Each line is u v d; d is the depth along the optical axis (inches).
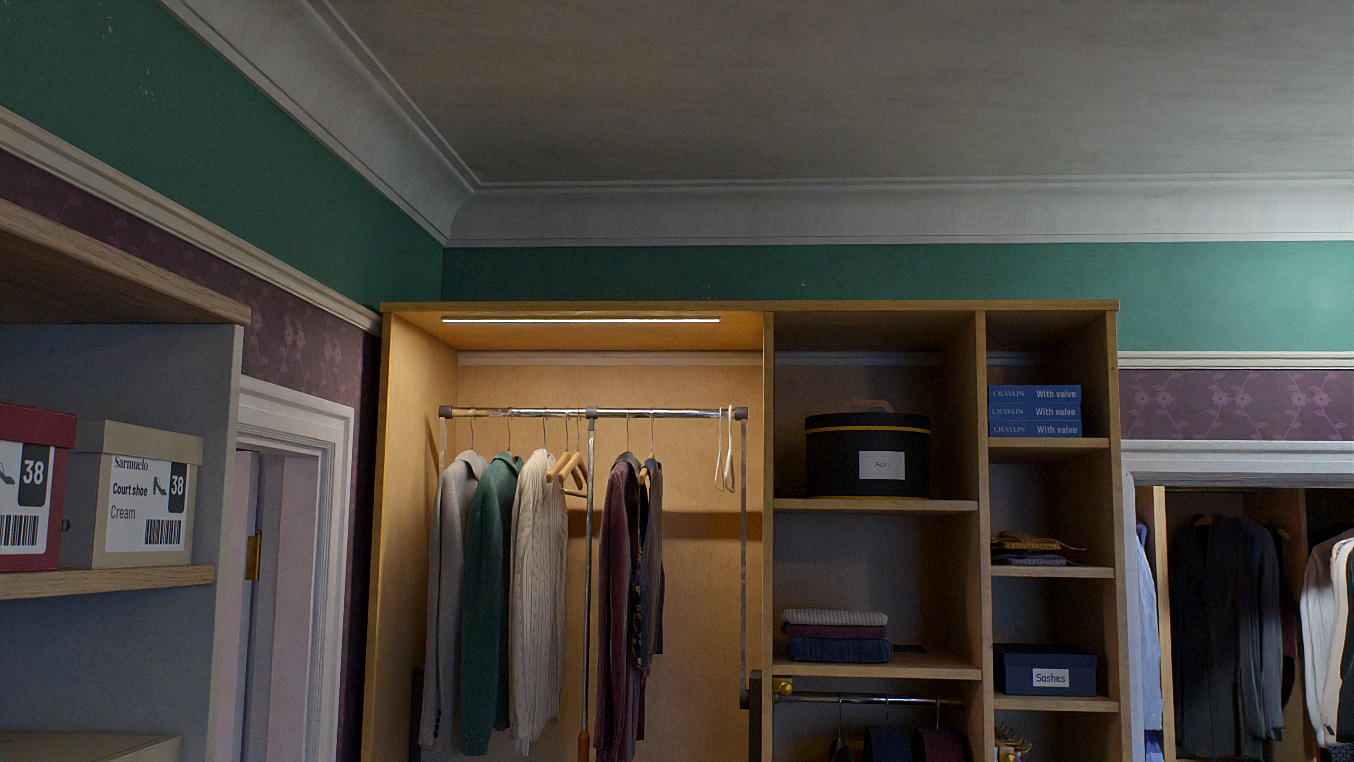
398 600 109.13
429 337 118.52
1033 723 118.70
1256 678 163.41
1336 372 121.17
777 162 118.43
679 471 125.41
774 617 122.41
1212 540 171.18
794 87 98.70
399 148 109.67
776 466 124.57
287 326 90.23
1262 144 111.03
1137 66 93.32
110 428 42.31
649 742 121.76
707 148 114.48
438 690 104.26
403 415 110.45
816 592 122.39
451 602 104.76
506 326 113.52
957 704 107.78
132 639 48.84
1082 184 121.70
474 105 103.91
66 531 41.66
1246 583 164.32
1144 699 160.77
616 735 101.92
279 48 85.27
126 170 68.15
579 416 114.88
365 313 104.40
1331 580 152.00
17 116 56.86
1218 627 170.57
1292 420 120.89
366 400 107.38
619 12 85.05
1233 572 167.76
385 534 105.52
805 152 115.24
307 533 95.77
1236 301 123.11
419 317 109.45
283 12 82.33
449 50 92.17
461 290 130.70
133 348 50.62
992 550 116.05
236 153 81.85
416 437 114.39
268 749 93.60
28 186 59.24
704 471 125.17
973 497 103.22
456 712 107.42
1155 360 122.38
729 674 122.01
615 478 105.23
